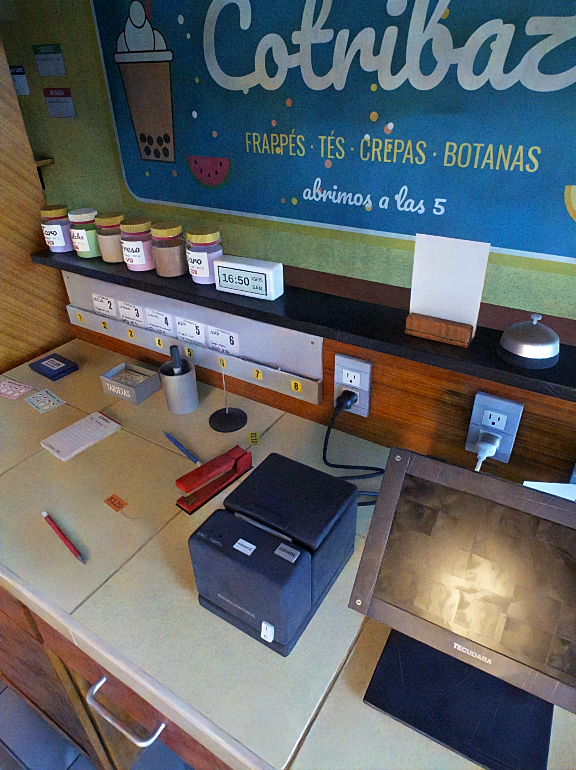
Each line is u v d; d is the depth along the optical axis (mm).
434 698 567
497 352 740
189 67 2496
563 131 1809
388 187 2241
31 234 1227
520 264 2094
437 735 536
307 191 2464
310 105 2258
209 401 1100
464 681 582
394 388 880
